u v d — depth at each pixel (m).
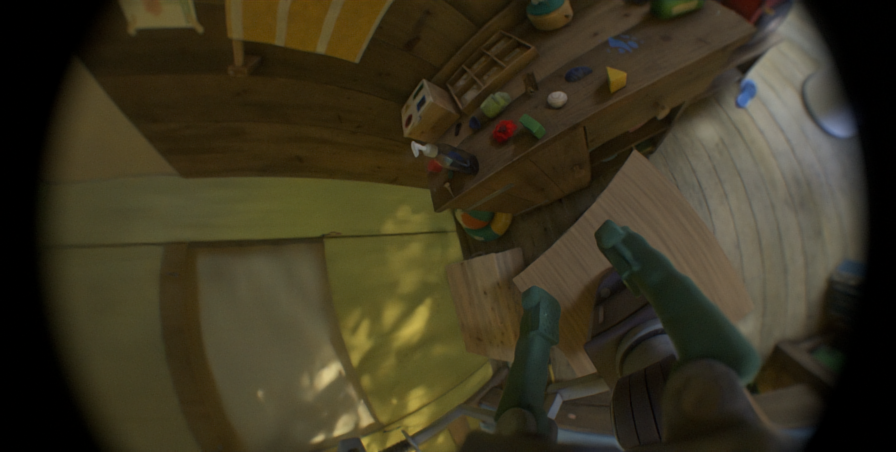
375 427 0.409
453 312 1.077
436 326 0.954
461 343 1.009
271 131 0.331
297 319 0.476
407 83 0.422
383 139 0.654
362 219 0.888
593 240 0.325
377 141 0.653
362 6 0.110
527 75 0.252
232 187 0.366
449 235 1.301
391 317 0.802
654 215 0.198
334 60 0.245
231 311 0.245
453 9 0.192
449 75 0.408
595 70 0.148
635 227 0.239
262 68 0.131
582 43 0.140
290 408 0.231
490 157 0.364
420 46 0.297
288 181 0.625
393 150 0.747
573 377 0.651
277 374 0.282
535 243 0.975
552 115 0.242
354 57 0.223
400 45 0.278
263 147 0.362
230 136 0.211
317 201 0.729
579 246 0.354
